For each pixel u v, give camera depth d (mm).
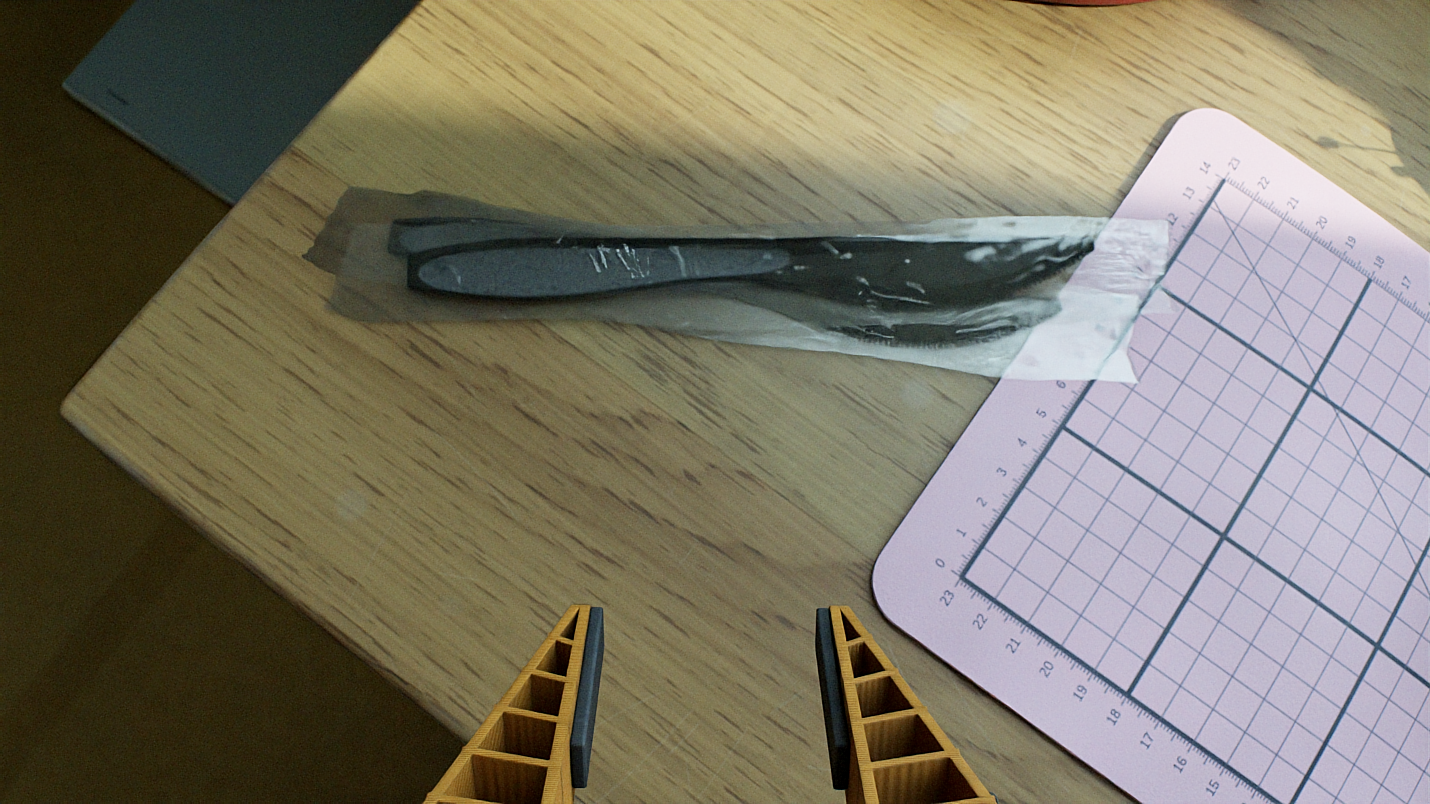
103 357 342
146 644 1030
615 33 369
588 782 311
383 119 361
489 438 335
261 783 1001
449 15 371
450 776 155
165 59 1152
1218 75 366
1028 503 329
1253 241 349
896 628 322
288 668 1026
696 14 371
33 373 1094
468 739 315
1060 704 314
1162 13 372
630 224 353
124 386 339
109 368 340
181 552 1052
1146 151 359
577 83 365
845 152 359
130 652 1029
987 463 332
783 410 338
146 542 1054
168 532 1056
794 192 355
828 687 176
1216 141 358
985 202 355
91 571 1046
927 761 157
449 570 325
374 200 354
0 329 1105
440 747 1009
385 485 332
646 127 361
